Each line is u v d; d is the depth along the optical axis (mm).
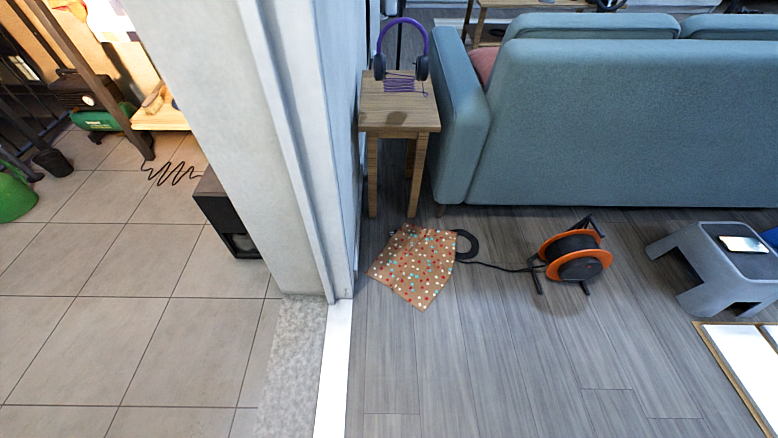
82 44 1727
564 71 884
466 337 1135
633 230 1458
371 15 2107
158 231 1446
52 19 1218
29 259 1345
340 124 767
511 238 1426
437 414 980
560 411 987
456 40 1374
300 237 921
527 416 978
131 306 1209
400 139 1910
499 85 963
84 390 1021
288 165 636
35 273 1301
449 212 1527
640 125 1019
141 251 1374
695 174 1192
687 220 1498
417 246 1394
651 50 872
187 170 1711
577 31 919
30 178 1663
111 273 1302
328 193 738
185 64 518
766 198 1292
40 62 1809
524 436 944
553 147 1097
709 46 891
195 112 590
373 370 1063
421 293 1246
